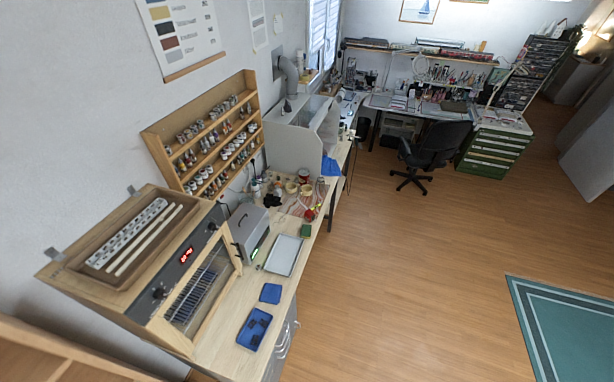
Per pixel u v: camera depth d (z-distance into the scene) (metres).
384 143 3.856
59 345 0.512
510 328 2.010
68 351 0.533
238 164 1.599
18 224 0.653
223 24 1.209
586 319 2.074
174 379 1.551
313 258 2.421
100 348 0.984
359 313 2.060
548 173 3.520
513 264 2.438
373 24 3.269
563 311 2.116
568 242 2.652
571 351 1.898
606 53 4.732
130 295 0.677
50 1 0.610
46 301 0.760
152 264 0.745
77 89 0.706
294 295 1.437
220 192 1.400
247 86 1.517
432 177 3.232
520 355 1.873
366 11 3.198
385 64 3.546
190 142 1.078
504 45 3.002
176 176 1.047
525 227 2.786
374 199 3.038
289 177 1.978
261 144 1.760
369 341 1.912
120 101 0.828
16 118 0.602
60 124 0.687
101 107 0.777
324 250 2.491
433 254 2.494
